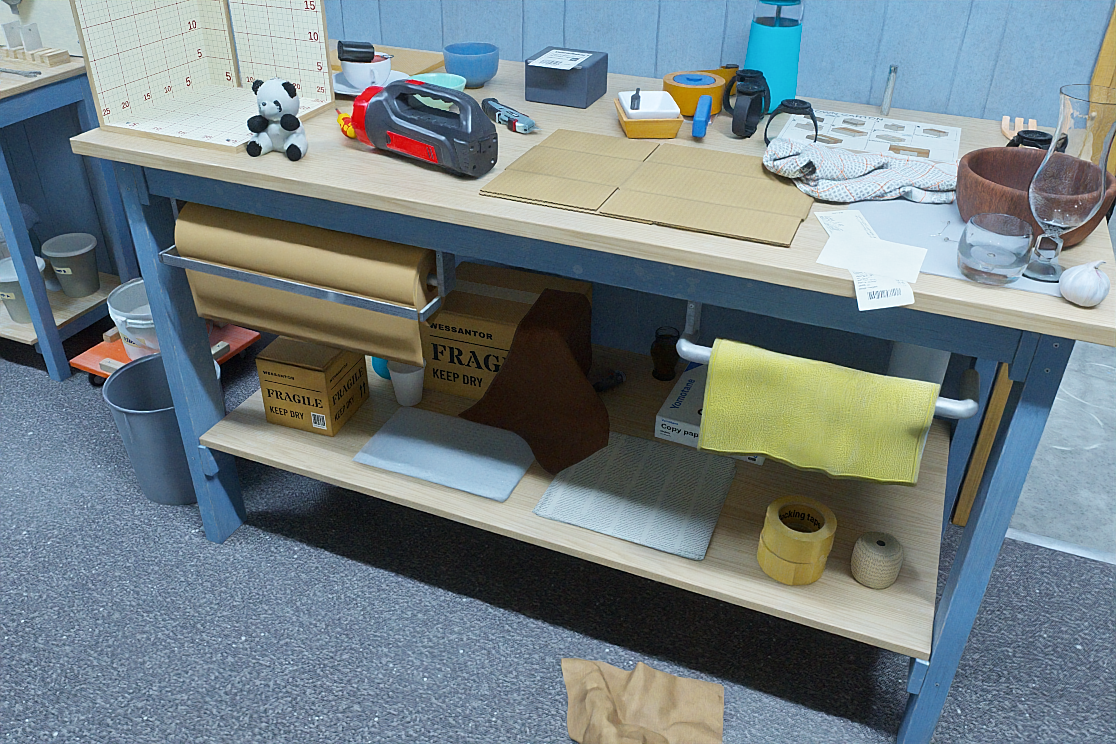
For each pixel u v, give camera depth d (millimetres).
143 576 1897
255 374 2536
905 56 1655
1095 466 2244
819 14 1675
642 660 1735
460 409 1925
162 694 1656
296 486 2142
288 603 1841
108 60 1501
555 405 1890
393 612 1826
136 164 1470
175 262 1549
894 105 1702
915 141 1541
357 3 2015
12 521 2029
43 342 2430
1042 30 1556
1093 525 2066
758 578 1531
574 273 1313
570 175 1369
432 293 1470
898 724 1625
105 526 2020
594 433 1848
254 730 1597
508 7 1890
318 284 1479
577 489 1705
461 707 1642
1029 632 1804
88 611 1816
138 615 1810
